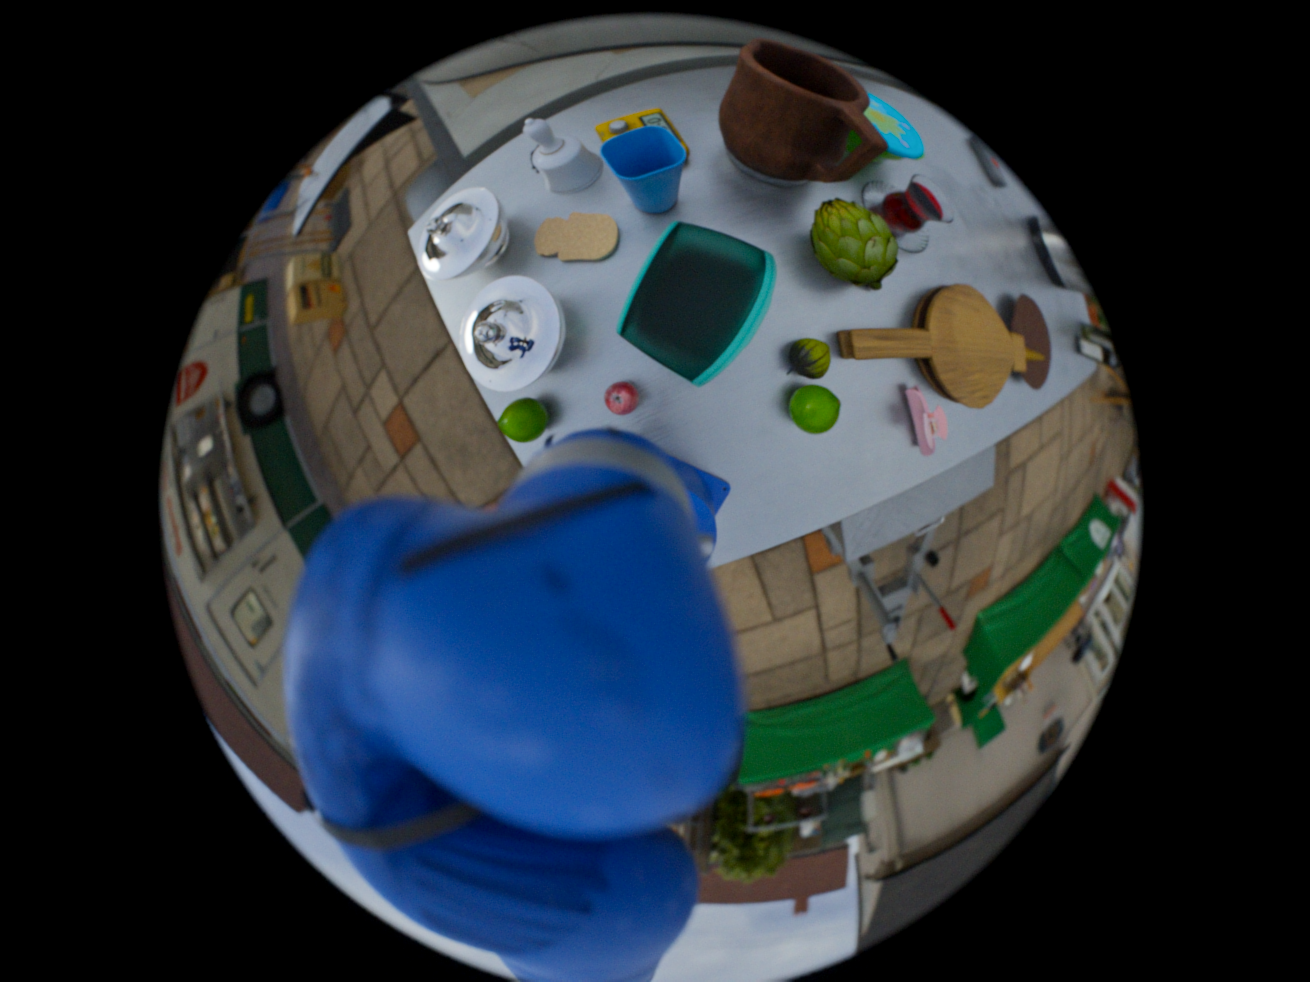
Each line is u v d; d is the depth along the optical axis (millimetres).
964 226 113
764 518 377
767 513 373
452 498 1673
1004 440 981
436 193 389
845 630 1806
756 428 326
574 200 218
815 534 1483
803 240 215
